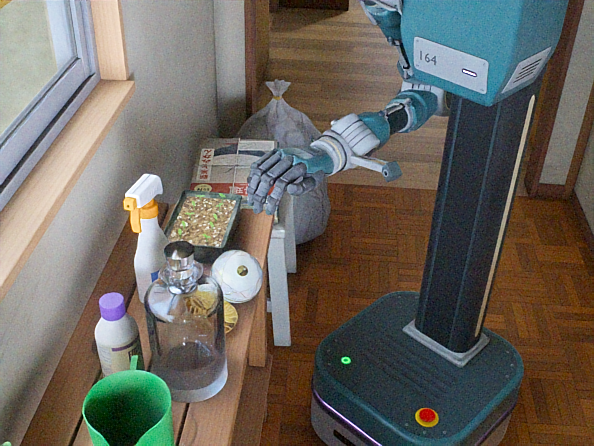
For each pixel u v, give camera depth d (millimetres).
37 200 1034
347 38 3799
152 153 1648
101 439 786
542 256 2268
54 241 1102
